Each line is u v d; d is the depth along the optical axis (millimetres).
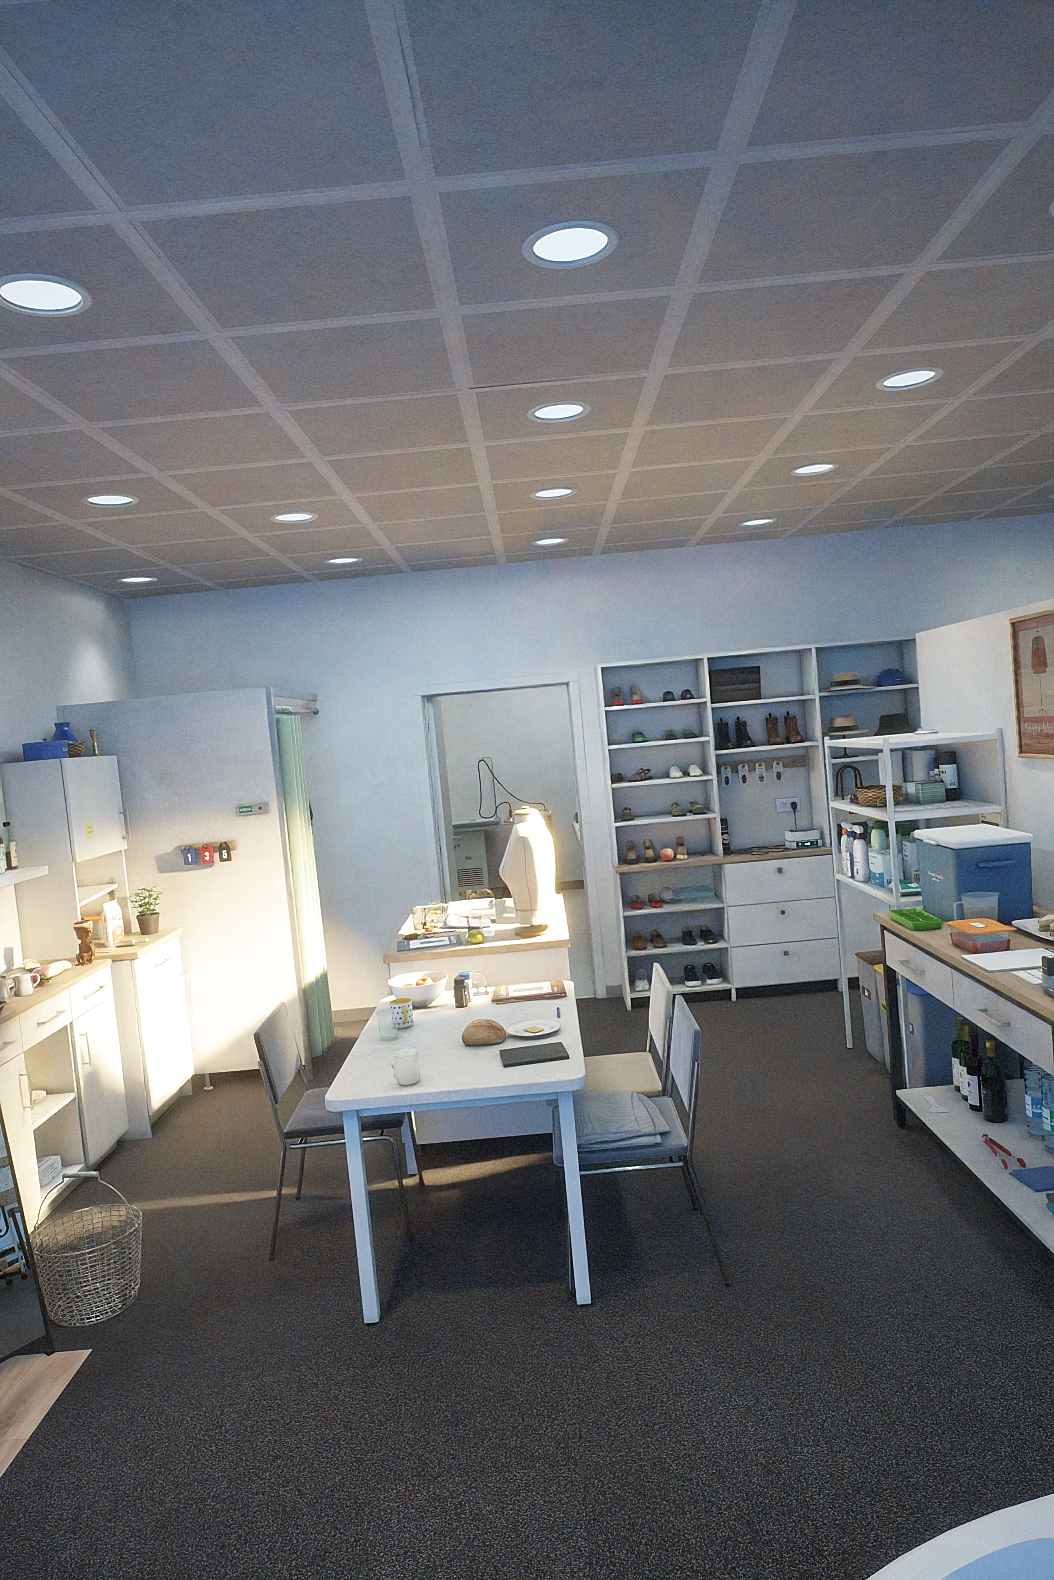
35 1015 4085
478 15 1538
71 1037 4398
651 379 3246
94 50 1537
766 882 6281
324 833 6642
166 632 6568
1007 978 3125
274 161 1867
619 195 2100
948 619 6555
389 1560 2245
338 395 3137
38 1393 2970
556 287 2511
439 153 1890
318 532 5081
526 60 1651
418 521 5038
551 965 4323
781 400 3602
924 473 4989
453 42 1592
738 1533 2232
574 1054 3280
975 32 1684
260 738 5459
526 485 4504
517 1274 3381
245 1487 2510
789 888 6283
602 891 6662
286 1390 2878
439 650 6572
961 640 4627
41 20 1466
